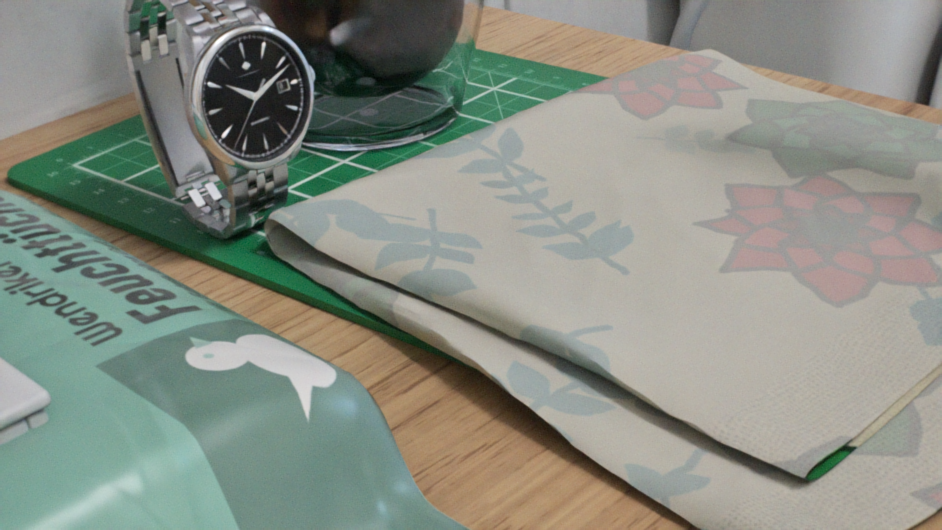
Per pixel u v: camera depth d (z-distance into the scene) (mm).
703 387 306
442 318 336
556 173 411
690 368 313
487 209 392
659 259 359
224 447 232
